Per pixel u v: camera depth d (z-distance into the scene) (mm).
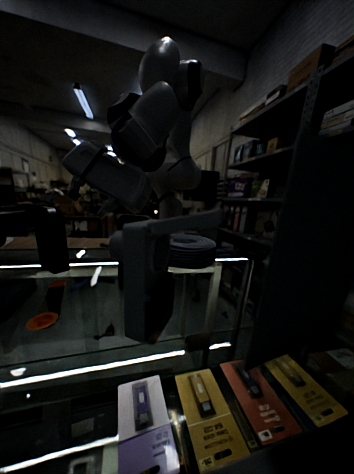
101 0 1695
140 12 1782
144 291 163
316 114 1353
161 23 1868
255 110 1519
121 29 1799
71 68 2641
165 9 1739
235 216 1810
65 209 2863
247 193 1671
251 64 2118
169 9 1736
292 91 1136
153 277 178
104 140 5965
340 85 1024
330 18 1295
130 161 365
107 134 4518
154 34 1879
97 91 3182
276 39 1762
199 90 612
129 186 324
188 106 671
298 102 1215
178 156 680
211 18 1796
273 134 1778
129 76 2734
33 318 195
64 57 2436
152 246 160
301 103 1224
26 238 845
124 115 334
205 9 1715
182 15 1785
